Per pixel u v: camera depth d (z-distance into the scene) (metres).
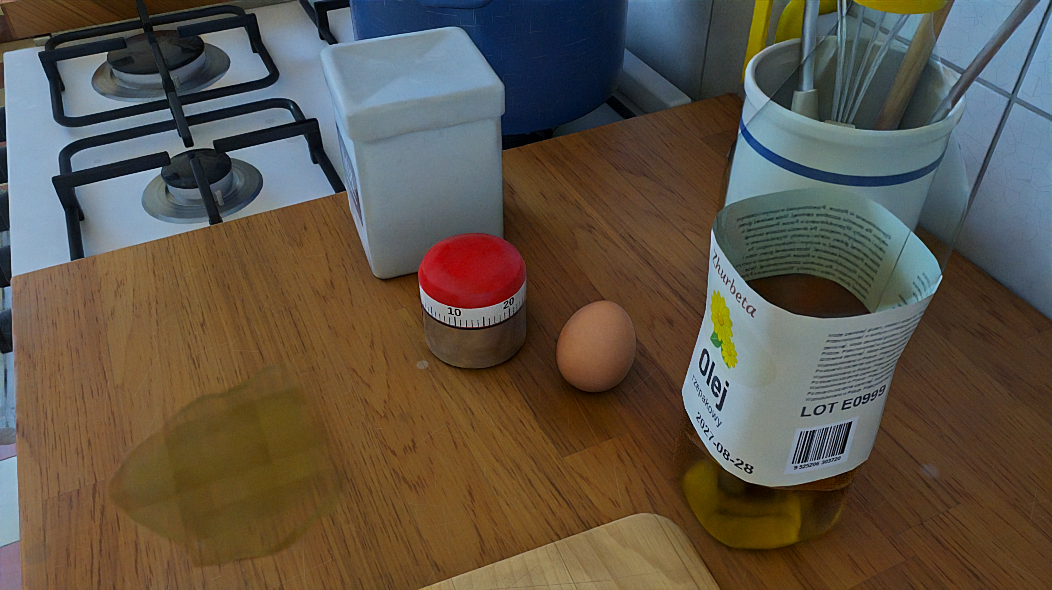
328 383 0.495
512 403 0.482
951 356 0.507
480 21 0.646
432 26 0.655
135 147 0.789
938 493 0.434
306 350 0.516
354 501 0.433
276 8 1.027
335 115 0.560
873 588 0.395
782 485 0.369
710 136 0.699
